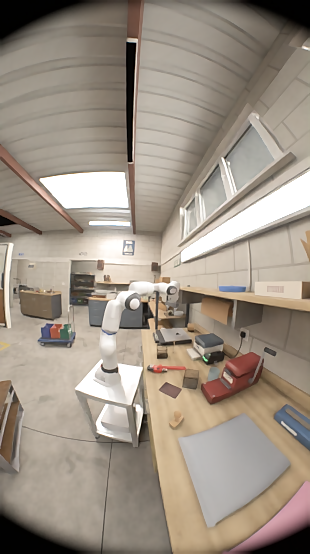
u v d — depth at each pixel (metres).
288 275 0.423
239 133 0.575
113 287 3.807
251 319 0.535
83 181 1.536
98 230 3.739
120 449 0.404
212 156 0.980
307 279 0.327
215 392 0.384
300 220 0.336
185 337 1.029
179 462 0.129
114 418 0.574
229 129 0.604
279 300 0.280
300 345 0.309
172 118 0.680
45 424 0.387
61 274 3.403
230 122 0.559
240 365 0.419
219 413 0.294
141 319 3.335
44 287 3.216
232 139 0.672
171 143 1.022
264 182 0.484
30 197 1.491
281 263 0.463
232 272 0.864
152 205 2.546
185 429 0.243
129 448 0.425
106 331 0.687
